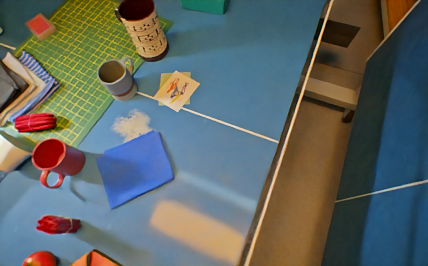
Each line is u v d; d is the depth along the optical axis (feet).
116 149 2.273
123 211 2.067
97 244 1.979
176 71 2.583
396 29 3.322
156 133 2.306
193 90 2.483
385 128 2.642
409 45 2.799
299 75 2.484
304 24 2.736
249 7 2.880
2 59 2.785
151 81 2.557
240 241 1.929
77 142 2.327
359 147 3.099
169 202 2.075
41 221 1.772
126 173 2.177
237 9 2.879
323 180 4.510
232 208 2.028
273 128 2.279
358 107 3.633
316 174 4.559
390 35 3.449
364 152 2.915
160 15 2.910
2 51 2.831
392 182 2.177
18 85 2.512
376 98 3.140
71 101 2.507
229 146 2.236
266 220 4.301
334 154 4.684
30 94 2.513
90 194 2.138
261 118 2.325
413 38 2.768
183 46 2.711
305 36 2.670
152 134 2.309
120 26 2.867
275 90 2.433
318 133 4.864
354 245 2.399
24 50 2.726
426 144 1.932
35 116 2.326
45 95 2.527
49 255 1.863
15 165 2.164
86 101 2.497
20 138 2.376
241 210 2.018
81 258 1.898
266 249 4.127
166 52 2.655
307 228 4.216
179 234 1.974
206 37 2.742
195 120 2.356
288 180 4.544
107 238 1.992
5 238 2.037
